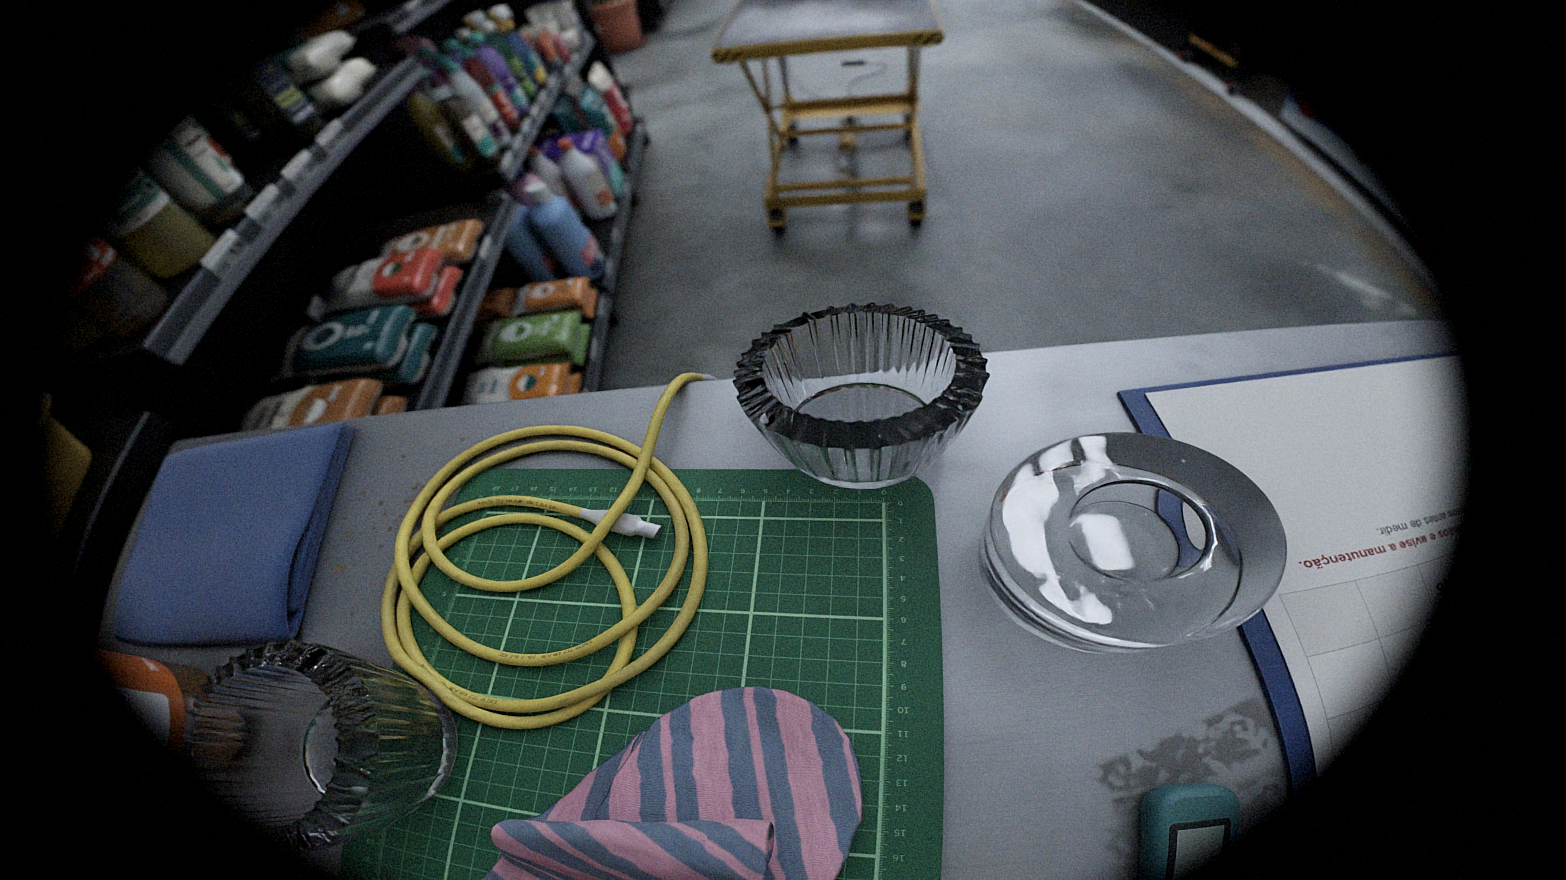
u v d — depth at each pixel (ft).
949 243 5.106
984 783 0.616
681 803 0.609
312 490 0.985
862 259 5.156
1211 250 4.594
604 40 9.296
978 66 7.188
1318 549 0.681
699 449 0.949
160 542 0.992
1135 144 5.640
